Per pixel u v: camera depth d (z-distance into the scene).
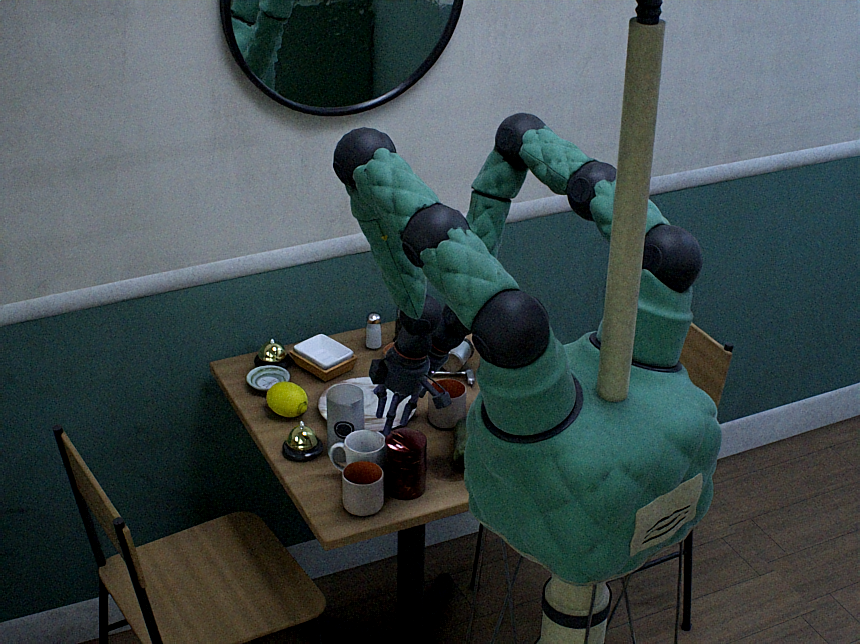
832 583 3.681
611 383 2.240
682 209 3.641
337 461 2.861
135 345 3.098
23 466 3.110
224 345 3.205
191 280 3.080
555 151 2.444
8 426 3.045
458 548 3.785
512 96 3.239
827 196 3.866
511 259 3.464
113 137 2.844
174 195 2.970
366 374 3.148
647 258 2.300
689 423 2.244
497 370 2.118
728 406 4.087
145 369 3.139
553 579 2.491
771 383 4.127
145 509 3.320
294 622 2.860
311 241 3.180
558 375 2.143
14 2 2.615
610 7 3.243
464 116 3.206
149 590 2.921
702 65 3.447
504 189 2.539
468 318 2.116
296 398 2.954
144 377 3.148
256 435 2.935
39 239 2.874
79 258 2.936
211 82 2.886
